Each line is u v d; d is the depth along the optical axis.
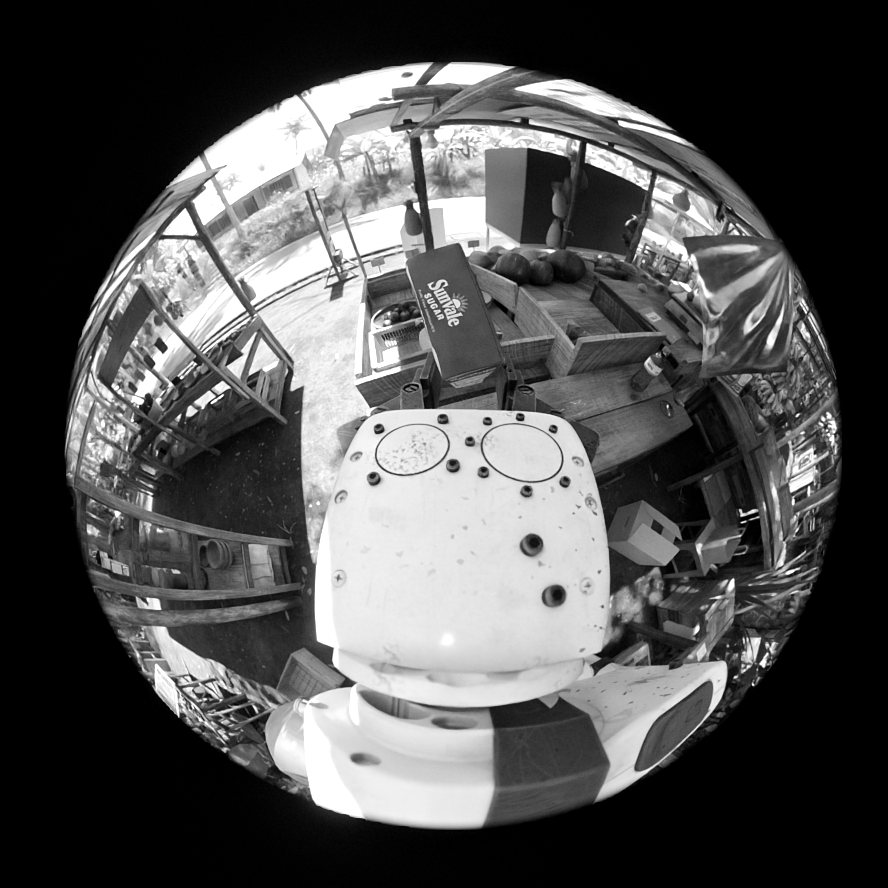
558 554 0.056
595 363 0.686
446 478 0.073
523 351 0.783
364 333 0.924
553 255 0.991
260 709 0.650
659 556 0.987
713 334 0.145
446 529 0.061
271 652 1.043
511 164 0.983
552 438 0.088
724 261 0.065
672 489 1.371
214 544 0.843
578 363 0.665
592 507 0.068
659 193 1.222
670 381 0.683
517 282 1.028
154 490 1.551
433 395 0.141
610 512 1.427
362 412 1.852
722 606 0.525
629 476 1.514
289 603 1.129
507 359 0.146
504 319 1.057
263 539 1.152
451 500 0.068
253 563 1.107
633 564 1.254
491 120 0.370
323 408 1.900
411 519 0.064
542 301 0.930
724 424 1.234
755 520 0.782
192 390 0.988
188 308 4.796
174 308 0.783
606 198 1.069
